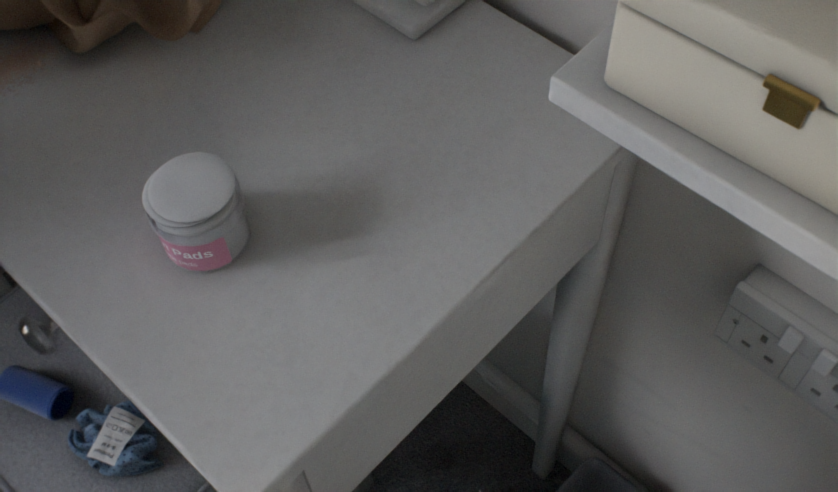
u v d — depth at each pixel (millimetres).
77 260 631
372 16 756
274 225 642
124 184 667
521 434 1353
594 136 677
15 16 723
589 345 1069
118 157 681
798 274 733
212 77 724
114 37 753
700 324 878
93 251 635
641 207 825
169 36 703
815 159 397
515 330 1190
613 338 1017
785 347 736
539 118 688
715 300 836
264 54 736
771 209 415
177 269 624
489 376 1316
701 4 384
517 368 1266
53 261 631
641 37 420
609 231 803
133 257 631
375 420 629
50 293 617
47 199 662
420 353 598
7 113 710
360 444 634
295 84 717
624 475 1217
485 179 658
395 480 1321
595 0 699
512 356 1251
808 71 369
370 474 1279
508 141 677
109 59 739
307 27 752
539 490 1306
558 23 746
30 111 710
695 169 432
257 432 556
